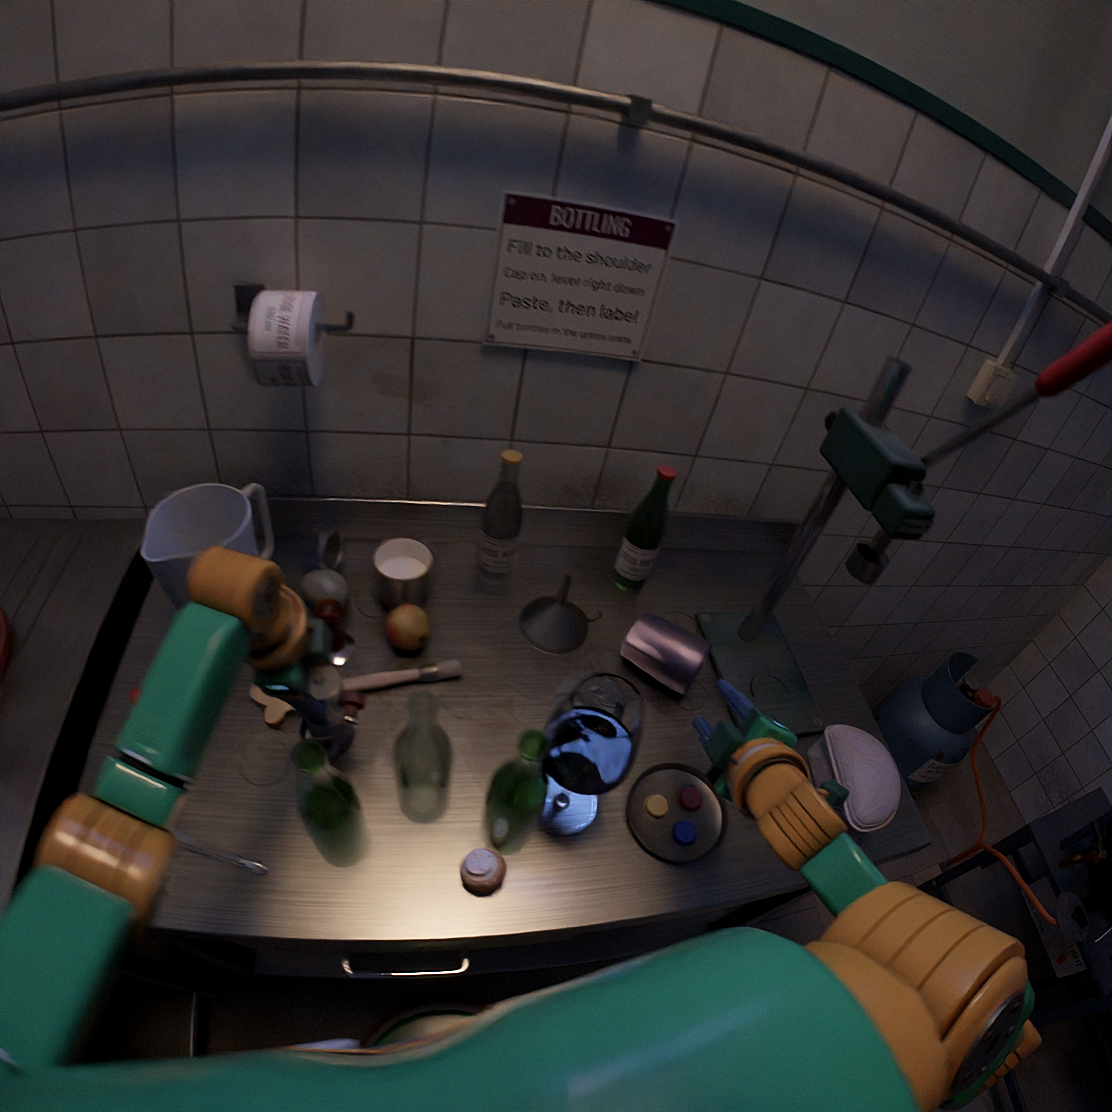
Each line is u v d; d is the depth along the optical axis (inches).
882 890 7.09
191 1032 29.21
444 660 29.58
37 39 12.78
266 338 20.91
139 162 18.13
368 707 26.63
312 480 32.11
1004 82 19.15
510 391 30.19
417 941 19.26
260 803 21.86
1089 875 35.86
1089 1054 37.07
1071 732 58.05
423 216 22.98
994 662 68.27
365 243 23.37
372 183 21.49
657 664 29.24
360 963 36.88
